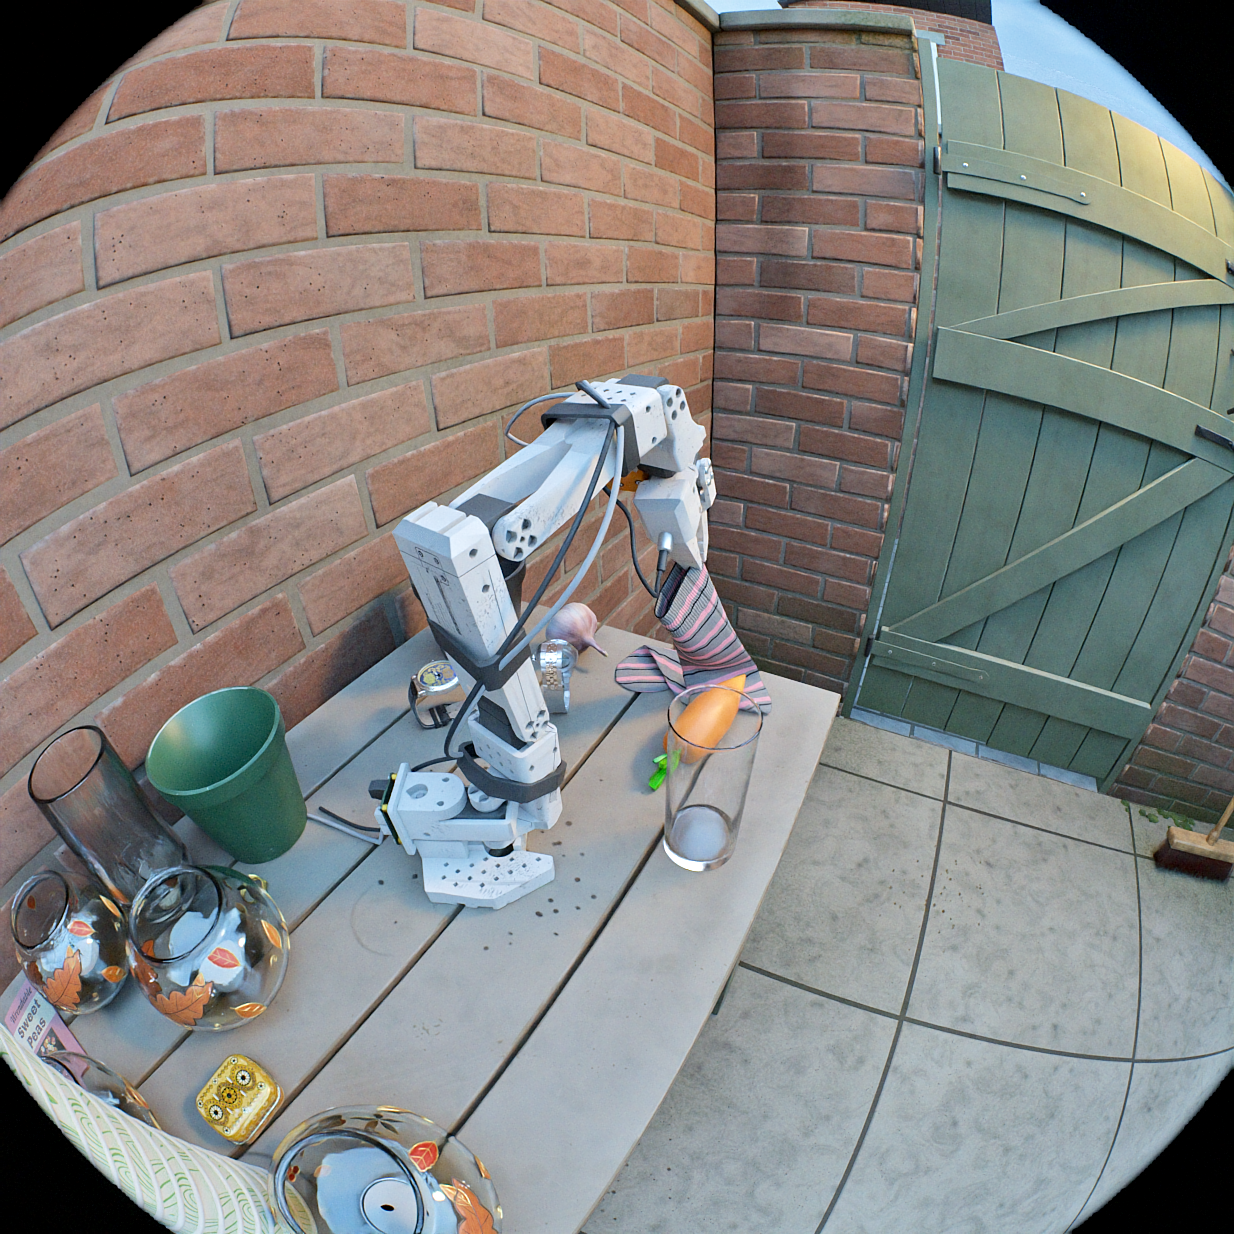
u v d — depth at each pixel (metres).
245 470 0.414
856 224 0.934
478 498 0.285
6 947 0.224
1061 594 1.091
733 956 0.328
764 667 1.630
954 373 0.983
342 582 0.547
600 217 0.727
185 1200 0.086
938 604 1.259
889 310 1.001
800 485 1.311
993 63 2.677
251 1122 0.198
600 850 0.402
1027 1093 0.652
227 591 0.428
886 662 1.402
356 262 0.436
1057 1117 0.580
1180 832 0.947
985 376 0.952
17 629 0.258
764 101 0.858
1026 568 1.096
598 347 0.833
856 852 1.198
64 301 0.221
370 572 0.578
